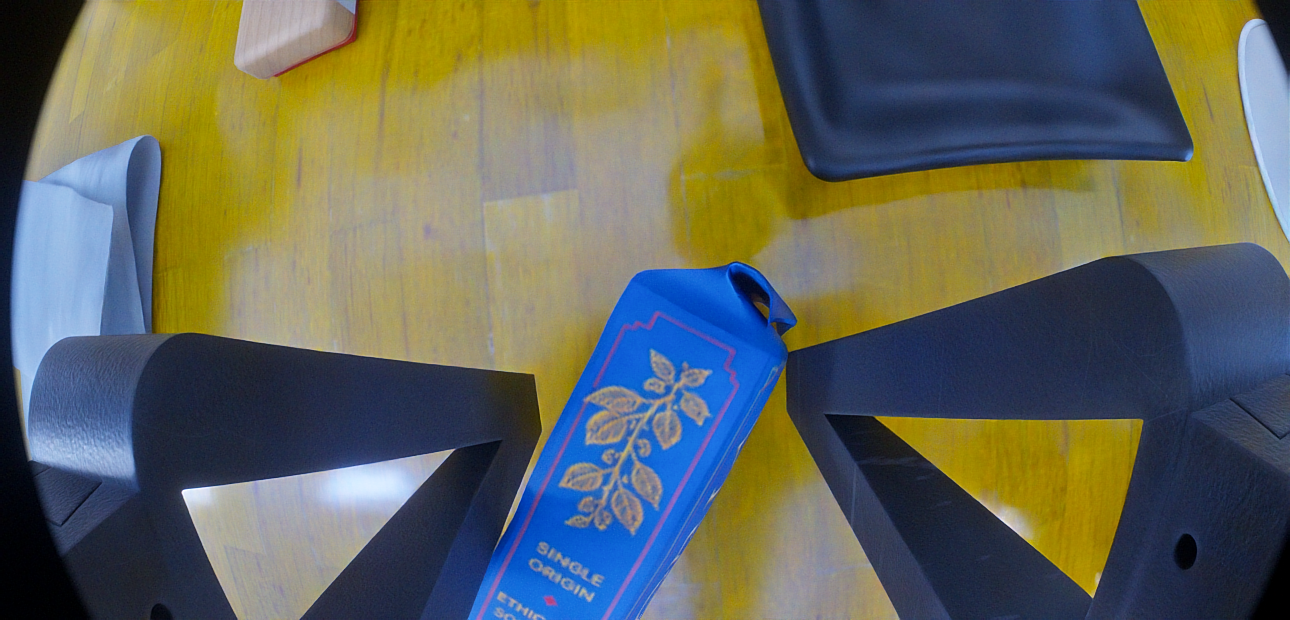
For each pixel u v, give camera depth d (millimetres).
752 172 106
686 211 107
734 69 106
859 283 104
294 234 114
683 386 70
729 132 106
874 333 64
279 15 97
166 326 118
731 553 106
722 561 106
